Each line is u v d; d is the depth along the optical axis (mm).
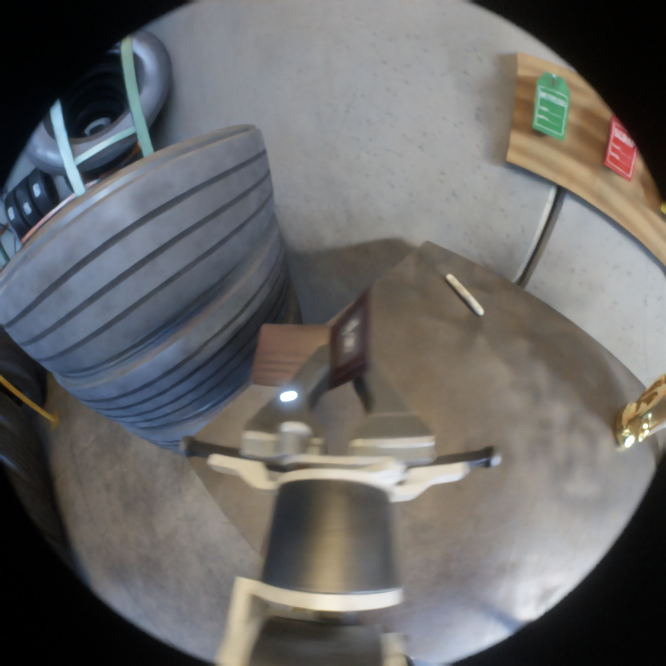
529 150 254
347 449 264
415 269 468
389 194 567
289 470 111
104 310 279
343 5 200
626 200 146
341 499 74
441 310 393
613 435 189
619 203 163
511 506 186
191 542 730
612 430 195
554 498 172
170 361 425
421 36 209
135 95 551
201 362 485
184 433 597
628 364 267
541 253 371
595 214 226
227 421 291
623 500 106
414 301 410
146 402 441
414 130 400
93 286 246
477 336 353
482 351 334
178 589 532
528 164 273
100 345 306
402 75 311
